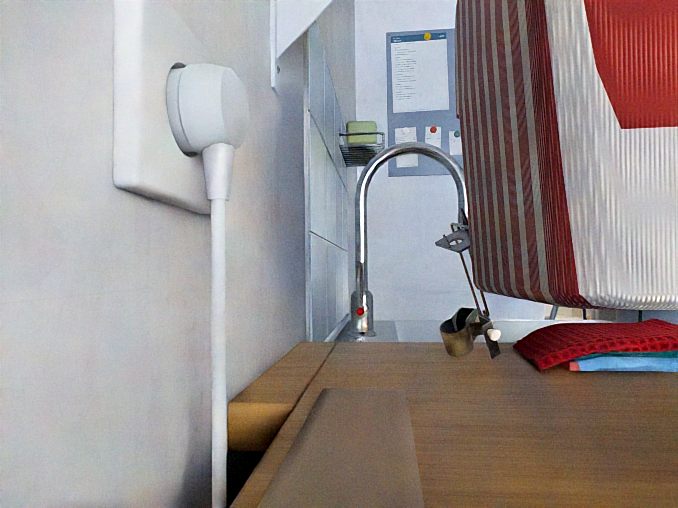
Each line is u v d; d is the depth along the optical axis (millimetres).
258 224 368
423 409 265
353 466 187
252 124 355
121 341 174
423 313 1769
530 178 189
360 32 1830
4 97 122
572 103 161
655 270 155
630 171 155
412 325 1133
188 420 232
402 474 179
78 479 149
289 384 328
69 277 146
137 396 185
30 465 129
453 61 1785
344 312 1048
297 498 161
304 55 589
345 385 323
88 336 155
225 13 297
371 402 279
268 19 412
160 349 204
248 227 341
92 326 157
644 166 155
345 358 425
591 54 157
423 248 1778
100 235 162
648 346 346
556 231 169
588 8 157
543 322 1104
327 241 779
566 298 169
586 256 160
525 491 165
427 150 863
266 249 392
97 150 161
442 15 1801
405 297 1778
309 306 580
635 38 154
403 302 1778
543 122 172
